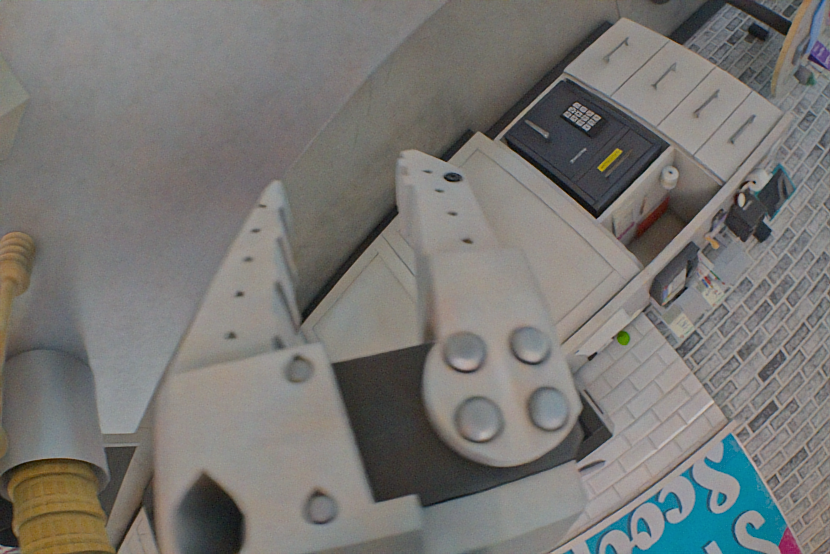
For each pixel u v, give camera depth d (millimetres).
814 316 963
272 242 80
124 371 222
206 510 52
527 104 1314
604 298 977
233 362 55
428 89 1119
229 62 123
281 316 76
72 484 143
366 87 1010
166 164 143
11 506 185
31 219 115
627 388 1328
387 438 54
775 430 1032
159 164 141
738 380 1155
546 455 52
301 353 56
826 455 868
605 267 987
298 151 179
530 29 1056
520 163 1152
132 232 158
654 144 990
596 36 1149
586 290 1014
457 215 82
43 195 112
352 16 132
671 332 1341
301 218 1307
